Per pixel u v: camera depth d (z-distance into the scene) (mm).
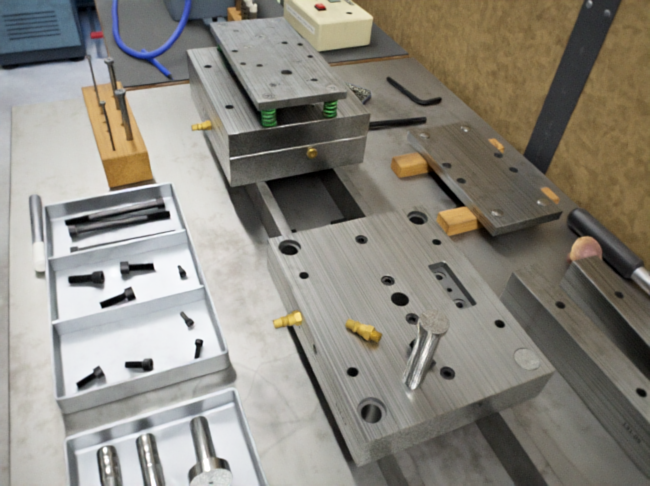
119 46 1068
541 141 892
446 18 1057
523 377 469
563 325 567
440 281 560
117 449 487
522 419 545
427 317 400
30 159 793
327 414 534
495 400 467
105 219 706
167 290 627
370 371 462
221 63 776
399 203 783
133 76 997
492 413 489
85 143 832
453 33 1048
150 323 591
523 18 868
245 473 481
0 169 2022
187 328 590
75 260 635
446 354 481
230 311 617
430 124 952
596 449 527
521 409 554
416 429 438
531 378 469
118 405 522
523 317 623
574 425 544
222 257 678
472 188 759
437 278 570
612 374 526
